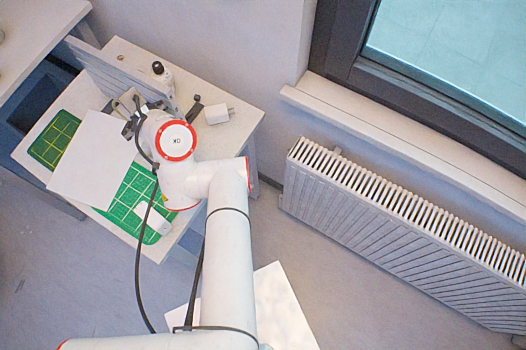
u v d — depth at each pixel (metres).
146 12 1.074
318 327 1.573
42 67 1.958
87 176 1.011
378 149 1.001
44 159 1.038
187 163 0.676
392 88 0.839
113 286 1.674
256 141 1.458
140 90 0.877
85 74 1.150
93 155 1.035
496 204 0.833
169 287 1.663
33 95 1.602
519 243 0.973
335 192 1.081
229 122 1.061
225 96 1.096
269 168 1.652
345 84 0.954
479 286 1.052
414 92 0.814
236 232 0.545
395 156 0.983
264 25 0.827
